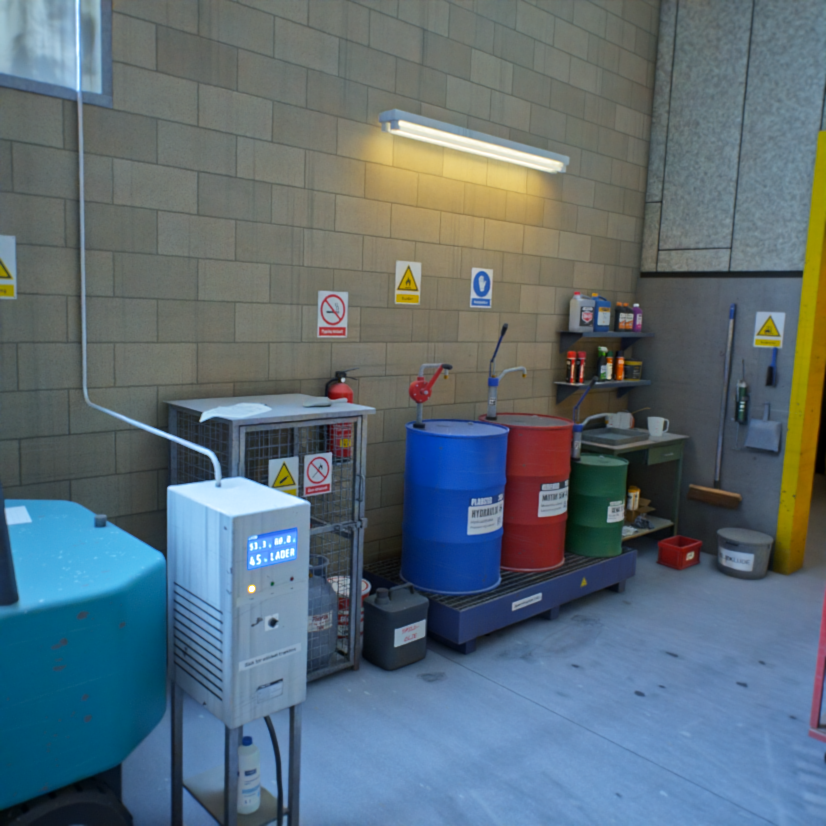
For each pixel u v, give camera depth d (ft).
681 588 16.899
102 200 10.806
